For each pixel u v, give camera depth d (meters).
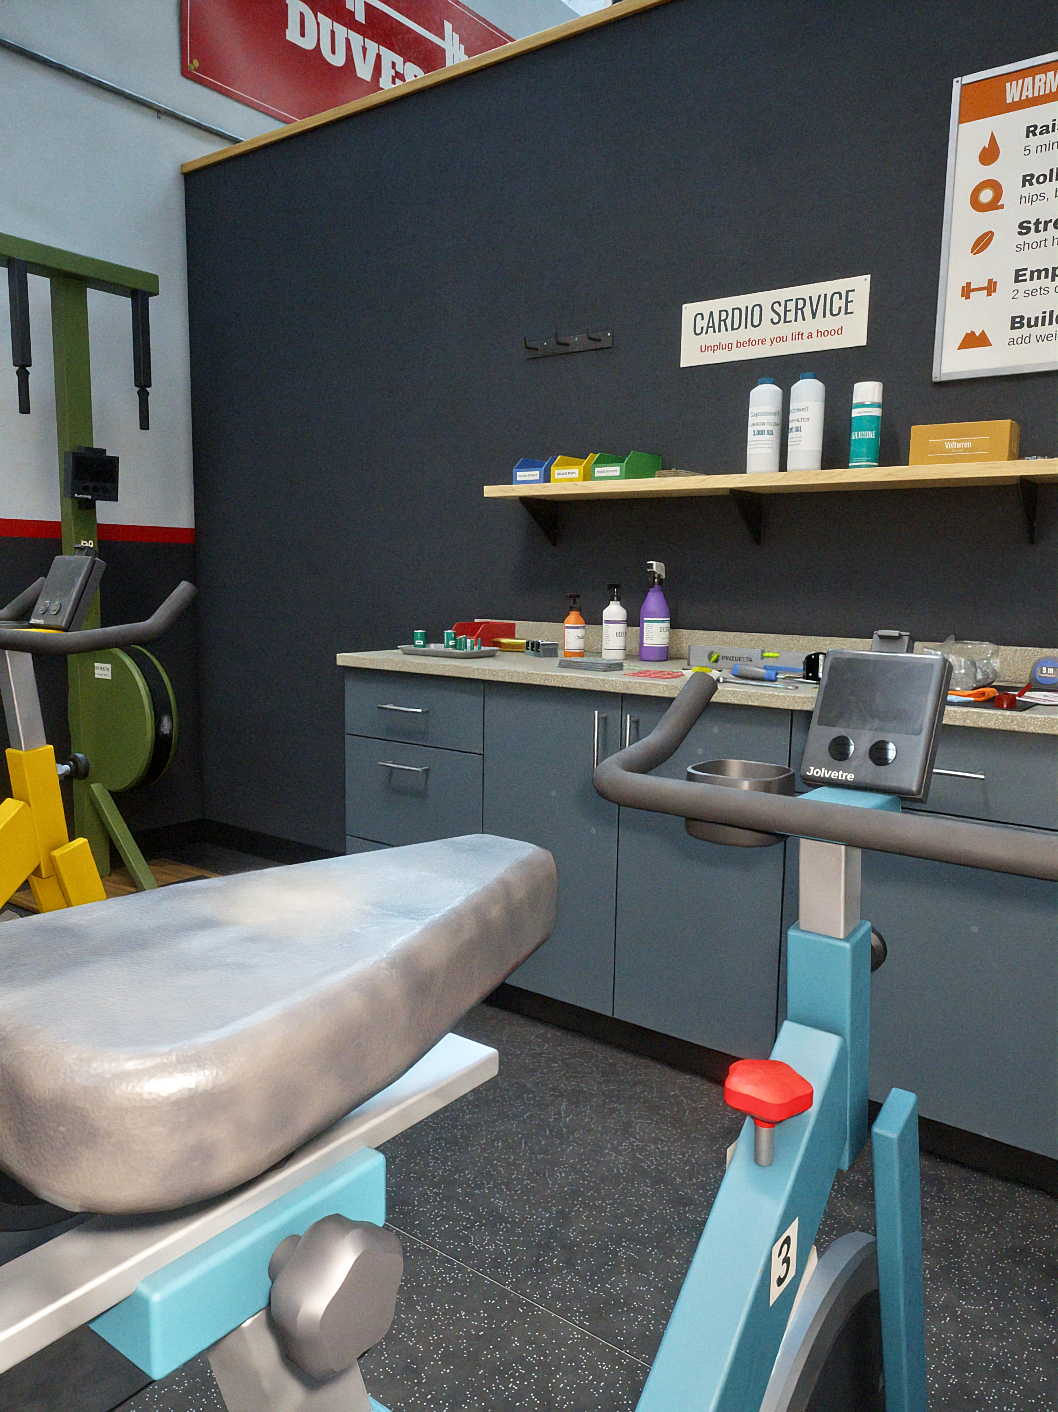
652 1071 2.375
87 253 3.679
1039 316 2.248
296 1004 0.296
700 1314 0.709
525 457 3.119
